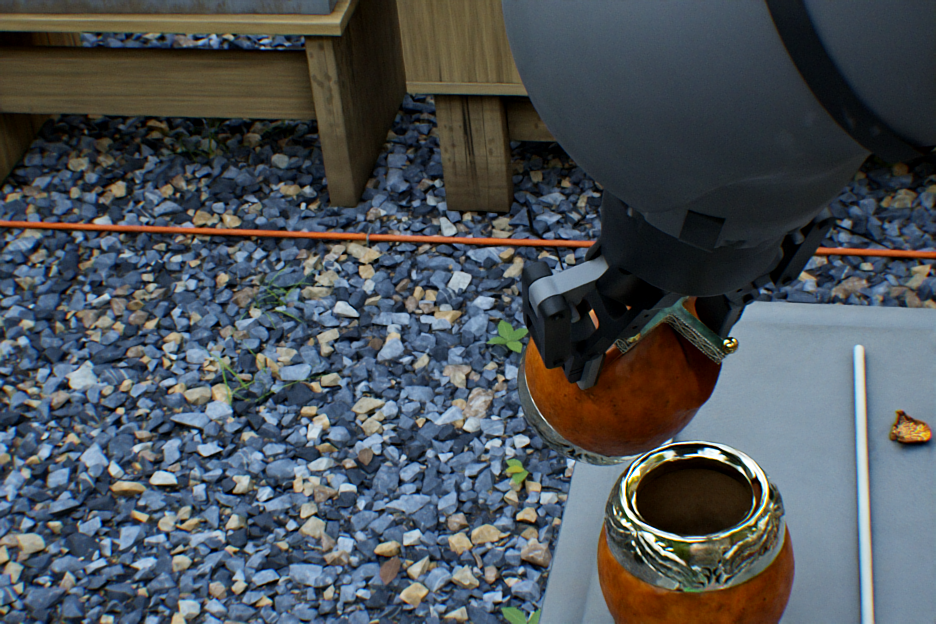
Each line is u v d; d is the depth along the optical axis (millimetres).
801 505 998
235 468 2212
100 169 2794
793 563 859
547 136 2544
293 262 2546
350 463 2201
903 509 988
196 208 2680
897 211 2497
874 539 972
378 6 2694
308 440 2249
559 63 574
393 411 2263
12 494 2216
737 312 864
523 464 2176
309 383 2333
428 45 2416
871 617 922
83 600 2066
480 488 2150
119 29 2506
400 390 2307
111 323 2476
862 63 483
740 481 862
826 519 987
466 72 2429
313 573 2055
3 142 2763
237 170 2746
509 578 2029
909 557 960
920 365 1081
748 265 744
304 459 2223
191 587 2062
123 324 2462
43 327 2473
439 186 2666
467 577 2027
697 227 684
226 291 2497
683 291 756
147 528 2149
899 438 1027
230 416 2296
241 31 2470
